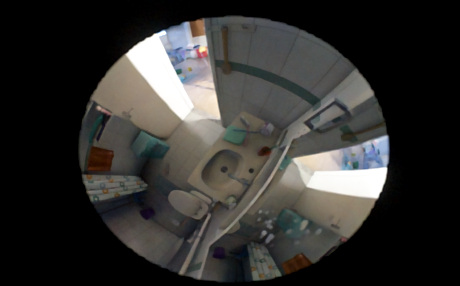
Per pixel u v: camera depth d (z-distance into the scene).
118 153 0.764
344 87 0.143
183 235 1.117
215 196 0.612
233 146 0.700
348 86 0.118
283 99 0.518
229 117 1.202
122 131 0.717
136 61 0.244
